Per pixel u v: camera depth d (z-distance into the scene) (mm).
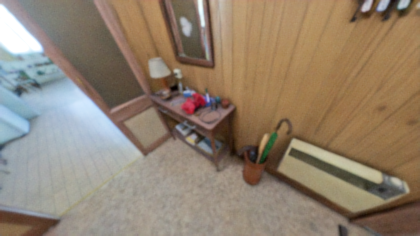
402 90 458
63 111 2696
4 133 1925
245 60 770
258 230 993
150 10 1031
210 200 1180
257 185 1262
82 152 1745
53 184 1398
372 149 626
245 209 1108
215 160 1207
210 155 1312
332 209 1063
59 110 2741
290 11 520
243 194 1204
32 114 2536
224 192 1228
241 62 794
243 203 1145
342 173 722
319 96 635
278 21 563
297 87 675
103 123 2261
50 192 1329
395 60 430
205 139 1481
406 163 575
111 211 1156
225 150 1401
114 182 1374
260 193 1202
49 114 2630
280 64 661
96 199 1247
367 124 580
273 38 612
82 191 1317
